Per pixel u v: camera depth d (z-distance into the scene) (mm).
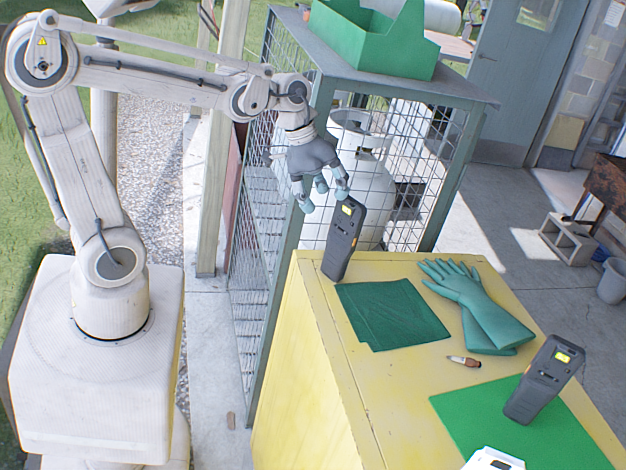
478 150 4329
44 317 884
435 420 814
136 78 667
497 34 3698
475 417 831
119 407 827
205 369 1874
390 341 955
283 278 1308
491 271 1255
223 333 2056
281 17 1449
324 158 910
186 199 2869
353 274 1122
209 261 2282
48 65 561
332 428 849
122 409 831
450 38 5449
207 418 1690
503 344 947
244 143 2600
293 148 914
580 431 837
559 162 4769
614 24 4100
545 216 3766
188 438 1350
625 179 2977
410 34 1040
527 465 756
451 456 755
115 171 956
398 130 1611
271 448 1302
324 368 906
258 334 2015
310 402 980
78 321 863
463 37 5604
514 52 3817
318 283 1068
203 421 1675
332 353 903
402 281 1123
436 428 799
